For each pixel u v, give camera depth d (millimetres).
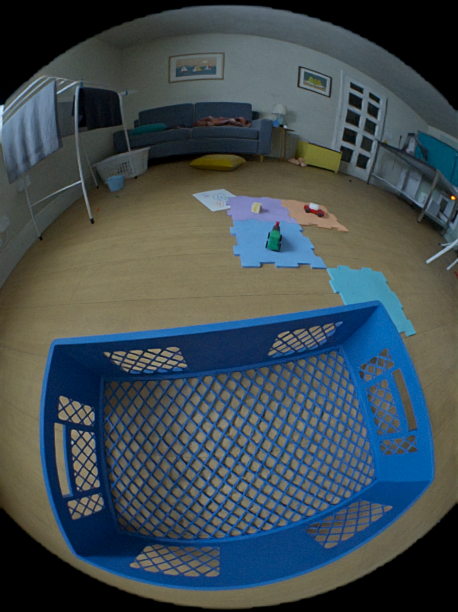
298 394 349
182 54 693
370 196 1510
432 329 439
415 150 1250
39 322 421
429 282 622
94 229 762
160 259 594
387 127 1301
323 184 1388
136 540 112
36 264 618
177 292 507
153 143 1429
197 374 367
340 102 1245
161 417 310
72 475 136
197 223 742
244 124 1455
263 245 636
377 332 290
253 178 1240
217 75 1116
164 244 647
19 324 406
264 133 1416
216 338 262
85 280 536
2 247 499
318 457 262
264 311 476
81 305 471
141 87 1093
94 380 313
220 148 1577
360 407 315
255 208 781
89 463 224
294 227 736
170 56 688
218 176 1246
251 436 300
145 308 472
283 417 321
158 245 644
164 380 362
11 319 414
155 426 298
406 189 2039
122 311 464
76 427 207
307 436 293
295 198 1006
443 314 487
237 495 224
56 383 197
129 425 294
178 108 1372
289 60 769
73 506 130
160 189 1065
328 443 278
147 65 752
